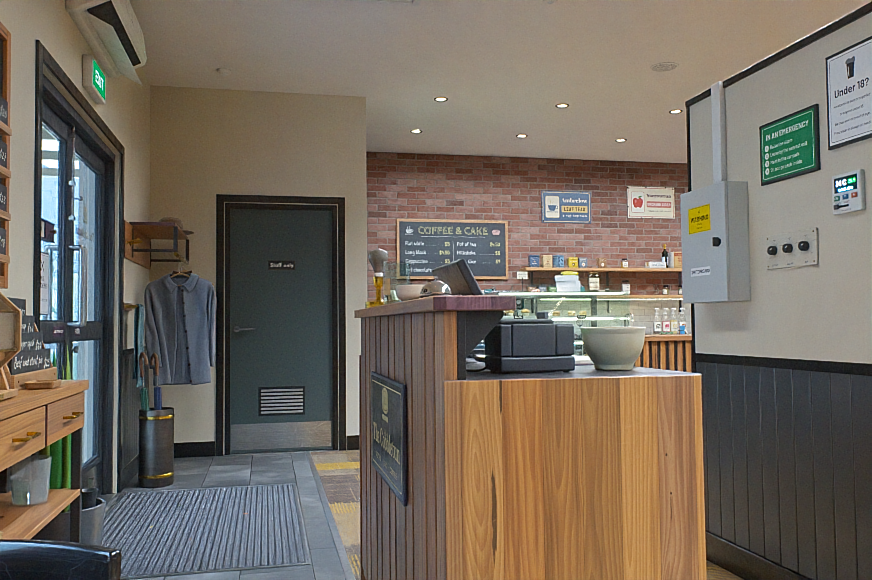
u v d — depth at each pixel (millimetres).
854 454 2585
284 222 6592
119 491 4962
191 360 5668
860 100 2541
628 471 1722
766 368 3035
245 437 6444
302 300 6595
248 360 6478
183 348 5676
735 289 3116
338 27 5165
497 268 9080
